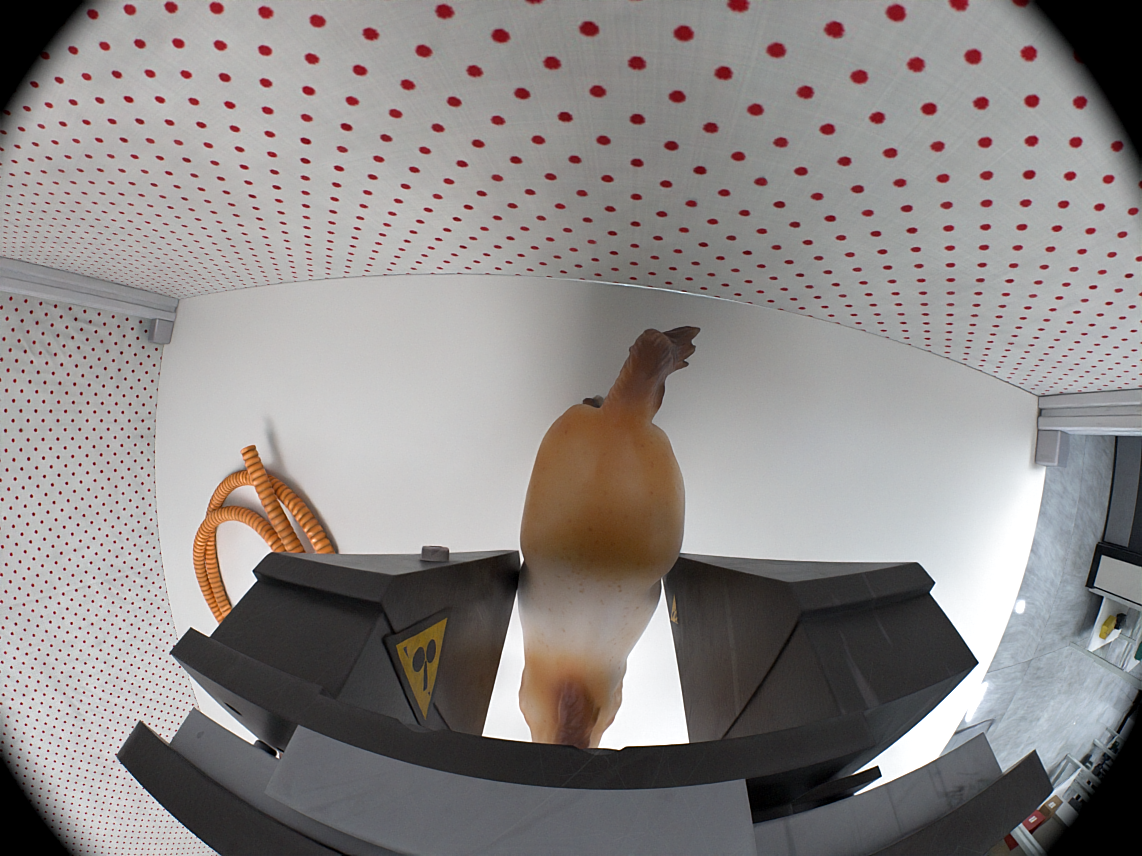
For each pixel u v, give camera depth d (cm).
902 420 18.7
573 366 22.5
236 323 28.1
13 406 11.2
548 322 22.7
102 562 23.2
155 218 11.8
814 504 20.1
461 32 5.5
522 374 23.1
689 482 21.5
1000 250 6.6
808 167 8.1
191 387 29.9
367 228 17.0
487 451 23.5
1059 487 72.7
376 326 24.9
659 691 21.9
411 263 22.2
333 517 25.9
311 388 26.1
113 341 24.0
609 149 9.9
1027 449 15.9
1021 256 6.0
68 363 18.1
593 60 6.3
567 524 9.9
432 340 24.1
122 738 17.8
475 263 21.6
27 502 13.0
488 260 21.0
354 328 25.3
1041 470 15.4
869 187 7.7
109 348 23.6
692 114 7.6
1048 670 65.4
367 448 25.2
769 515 20.6
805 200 9.8
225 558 29.2
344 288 25.5
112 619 23.1
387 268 23.4
